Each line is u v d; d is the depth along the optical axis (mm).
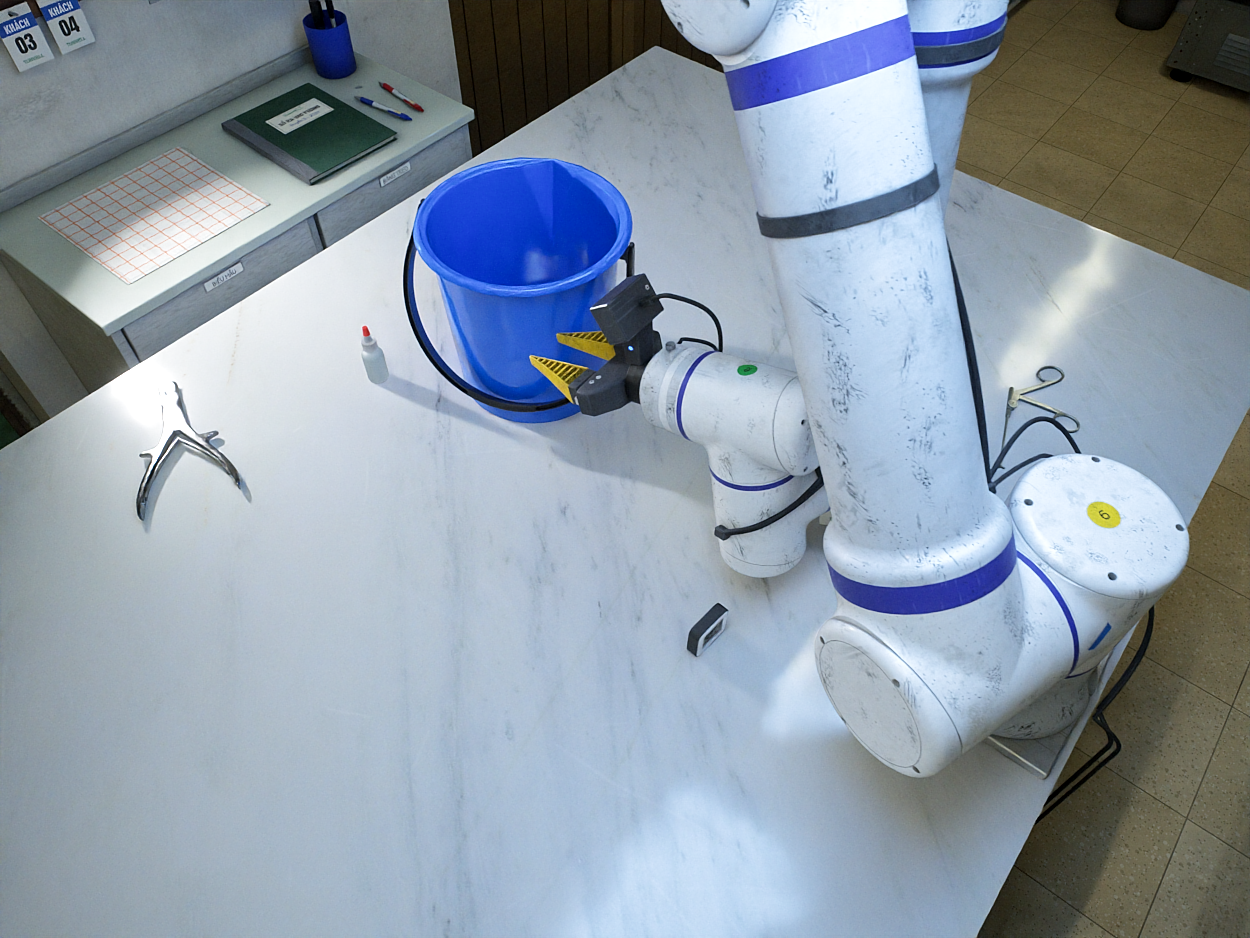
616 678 1048
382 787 967
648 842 937
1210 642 2058
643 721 1017
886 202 625
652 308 974
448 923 887
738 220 1582
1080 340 1408
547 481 1223
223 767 978
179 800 956
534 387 1222
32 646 1062
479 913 893
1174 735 1921
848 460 721
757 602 1113
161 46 1608
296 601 1104
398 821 946
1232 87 3560
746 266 1506
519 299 1089
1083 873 1747
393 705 1024
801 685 1046
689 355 961
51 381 1762
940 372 680
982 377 1356
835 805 963
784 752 997
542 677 1048
